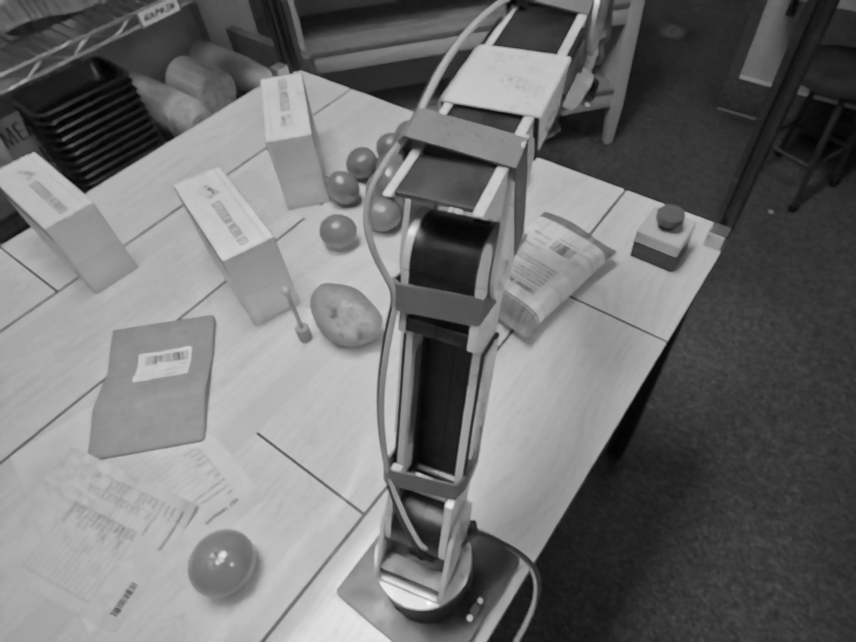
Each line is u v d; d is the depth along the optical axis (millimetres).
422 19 1952
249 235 762
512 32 425
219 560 584
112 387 779
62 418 765
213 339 826
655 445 1560
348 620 594
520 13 443
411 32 1897
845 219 2059
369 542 642
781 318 1802
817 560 1357
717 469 1509
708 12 3092
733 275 1923
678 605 1314
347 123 1165
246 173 1079
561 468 684
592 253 834
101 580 631
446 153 341
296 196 987
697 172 2266
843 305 1820
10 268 952
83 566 641
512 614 1321
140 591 621
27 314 886
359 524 655
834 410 1596
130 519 672
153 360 810
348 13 2012
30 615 613
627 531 1423
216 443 728
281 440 727
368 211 350
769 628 1275
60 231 812
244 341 829
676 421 1601
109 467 714
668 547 1394
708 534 1408
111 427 740
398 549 549
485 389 429
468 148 330
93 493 695
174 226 995
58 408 775
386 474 464
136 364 808
